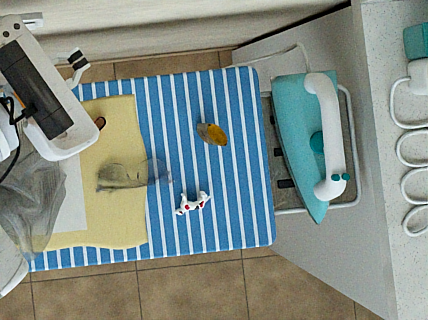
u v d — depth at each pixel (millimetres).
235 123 1225
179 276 2091
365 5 1211
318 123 1175
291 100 1184
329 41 1362
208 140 1167
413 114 1205
